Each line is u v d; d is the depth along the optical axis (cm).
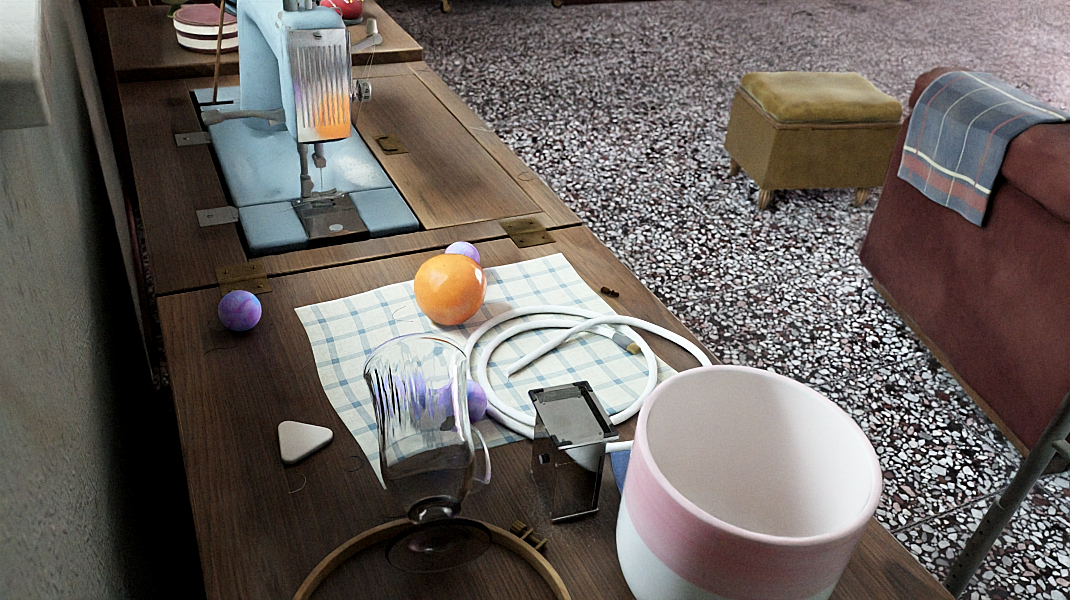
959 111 186.5
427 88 127.1
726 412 56.2
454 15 422.2
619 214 259.5
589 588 54.7
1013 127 173.4
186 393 67.2
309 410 66.6
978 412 192.5
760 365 201.2
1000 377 179.8
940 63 412.9
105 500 62.6
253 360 71.1
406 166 103.9
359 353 72.9
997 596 150.4
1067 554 159.7
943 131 190.5
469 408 64.2
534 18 428.1
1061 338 163.5
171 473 160.0
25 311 45.4
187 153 102.4
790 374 199.1
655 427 53.9
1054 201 162.7
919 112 198.5
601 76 363.0
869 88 264.7
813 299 227.2
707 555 45.1
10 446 35.5
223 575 53.5
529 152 292.7
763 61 396.4
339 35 80.7
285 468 61.4
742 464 58.5
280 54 81.6
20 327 43.1
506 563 55.8
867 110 253.6
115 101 226.1
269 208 91.3
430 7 430.7
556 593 53.9
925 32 457.9
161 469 144.4
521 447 64.9
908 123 209.6
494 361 73.3
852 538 44.9
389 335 75.3
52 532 40.7
